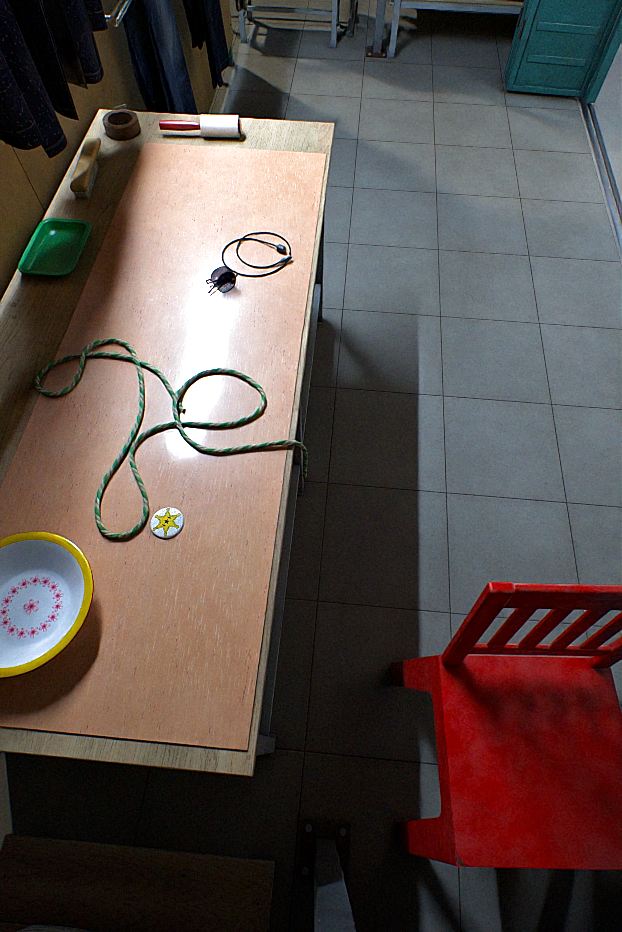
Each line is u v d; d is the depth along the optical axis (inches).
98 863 45.51
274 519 35.43
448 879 49.61
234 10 132.51
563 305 85.16
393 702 56.84
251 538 34.77
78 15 43.19
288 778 53.37
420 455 71.53
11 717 29.55
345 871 49.62
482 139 106.98
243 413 39.48
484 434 73.25
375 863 50.13
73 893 44.52
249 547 34.47
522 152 105.00
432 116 110.76
